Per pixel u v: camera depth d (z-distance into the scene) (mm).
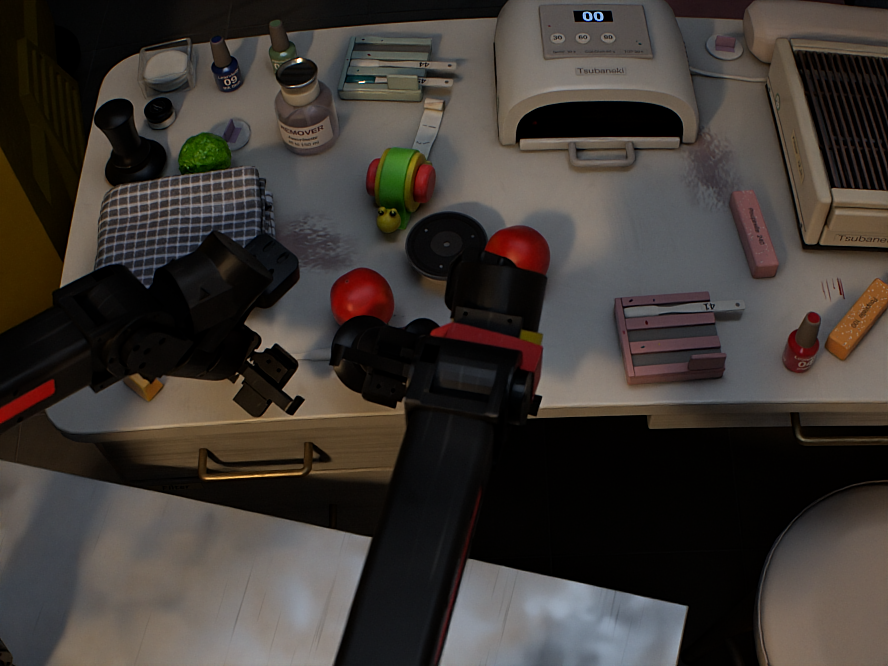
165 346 841
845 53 1123
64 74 1917
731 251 1152
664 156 1194
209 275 857
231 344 949
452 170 1199
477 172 1197
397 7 2257
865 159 1083
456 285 819
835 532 1294
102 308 810
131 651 1119
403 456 715
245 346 979
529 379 767
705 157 1192
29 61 1724
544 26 1135
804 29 1171
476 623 1110
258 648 1114
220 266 859
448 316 1143
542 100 1130
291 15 2268
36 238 1620
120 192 1129
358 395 1121
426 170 1139
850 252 1147
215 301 863
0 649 1004
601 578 1850
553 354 1124
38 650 1125
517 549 1871
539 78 1121
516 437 1930
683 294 1114
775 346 1116
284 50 1220
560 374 1117
